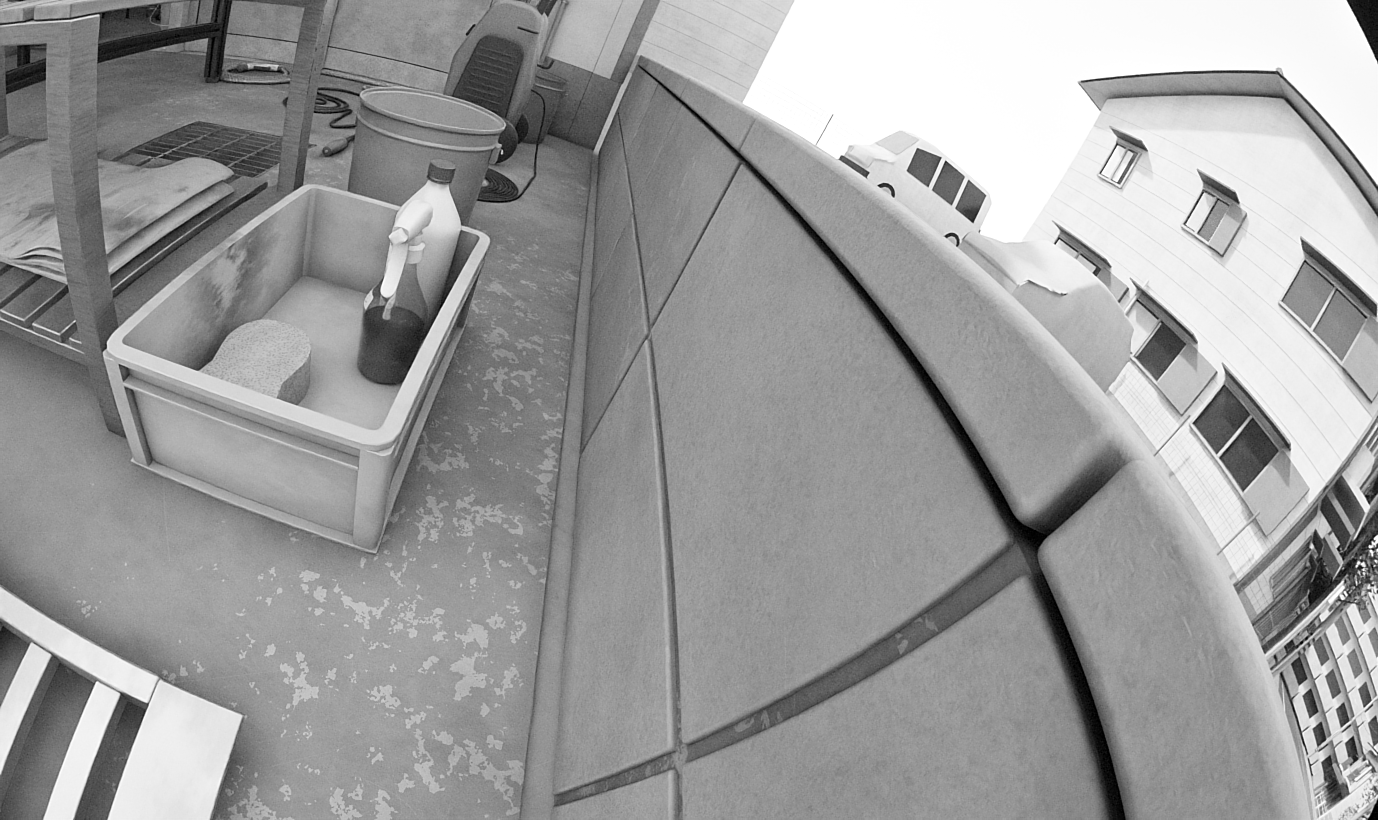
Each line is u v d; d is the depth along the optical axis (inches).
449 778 13.88
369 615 16.81
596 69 67.20
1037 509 3.94
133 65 52.46
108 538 14.30
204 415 14.35
